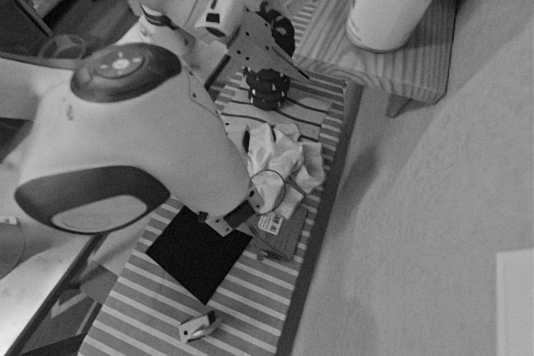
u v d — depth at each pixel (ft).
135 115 0.499
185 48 2.814
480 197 0.468
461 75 0.693
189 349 1.589
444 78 0.758
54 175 0.563
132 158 0.586
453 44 0.812
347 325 0.890
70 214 0.605
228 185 0.824
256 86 1.964
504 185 0.423
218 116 0.701
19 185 0.576
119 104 0.479
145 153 0.577
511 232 0.380
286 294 1.702
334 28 0.846
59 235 2.082
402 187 0.827
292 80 2.414
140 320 1.654
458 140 0.601
